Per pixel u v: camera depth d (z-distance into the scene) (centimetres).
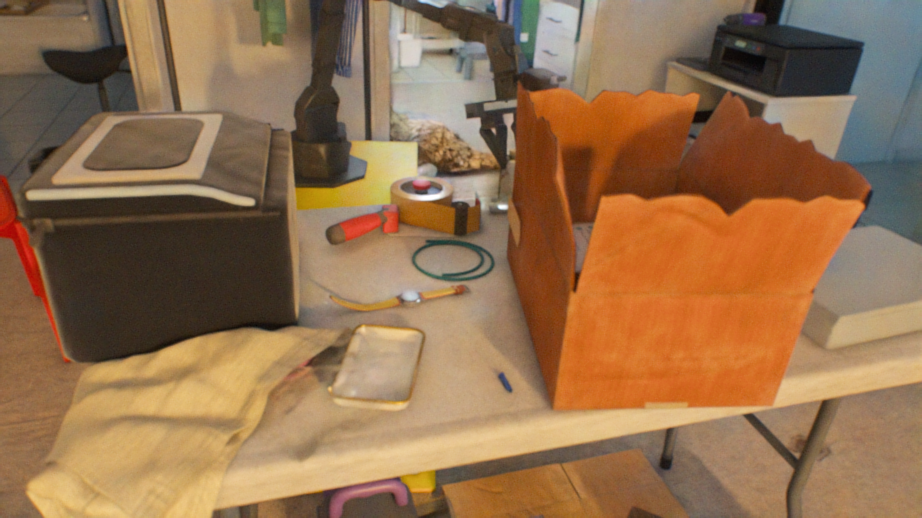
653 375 67.9
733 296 64.5
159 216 66.3
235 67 254.9
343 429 66.3
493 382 74.0
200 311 73.4
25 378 181.4
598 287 62.5
